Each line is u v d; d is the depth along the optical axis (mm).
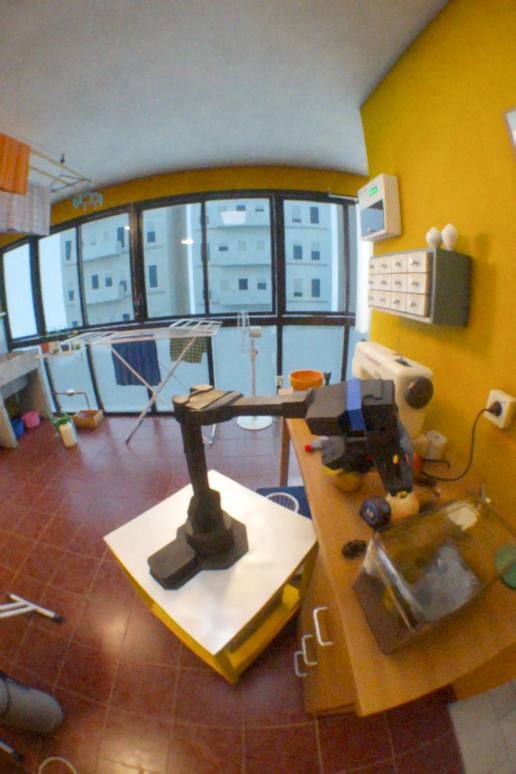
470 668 155
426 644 232
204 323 2440
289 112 1052
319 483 664
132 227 2085
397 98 582
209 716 447
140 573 551
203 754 283
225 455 2082
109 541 637
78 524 1320
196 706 484
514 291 443
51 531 1221
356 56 471
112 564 1098
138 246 2181
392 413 294
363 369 885
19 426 2219
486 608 243
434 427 874
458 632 228
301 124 1185
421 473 649
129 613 851
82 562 1070
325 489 640
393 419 299
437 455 678
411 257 690
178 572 529
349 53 461
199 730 384
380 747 233
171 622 739
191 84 746
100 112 803
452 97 328
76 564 1048
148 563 534
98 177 1654
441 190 616
